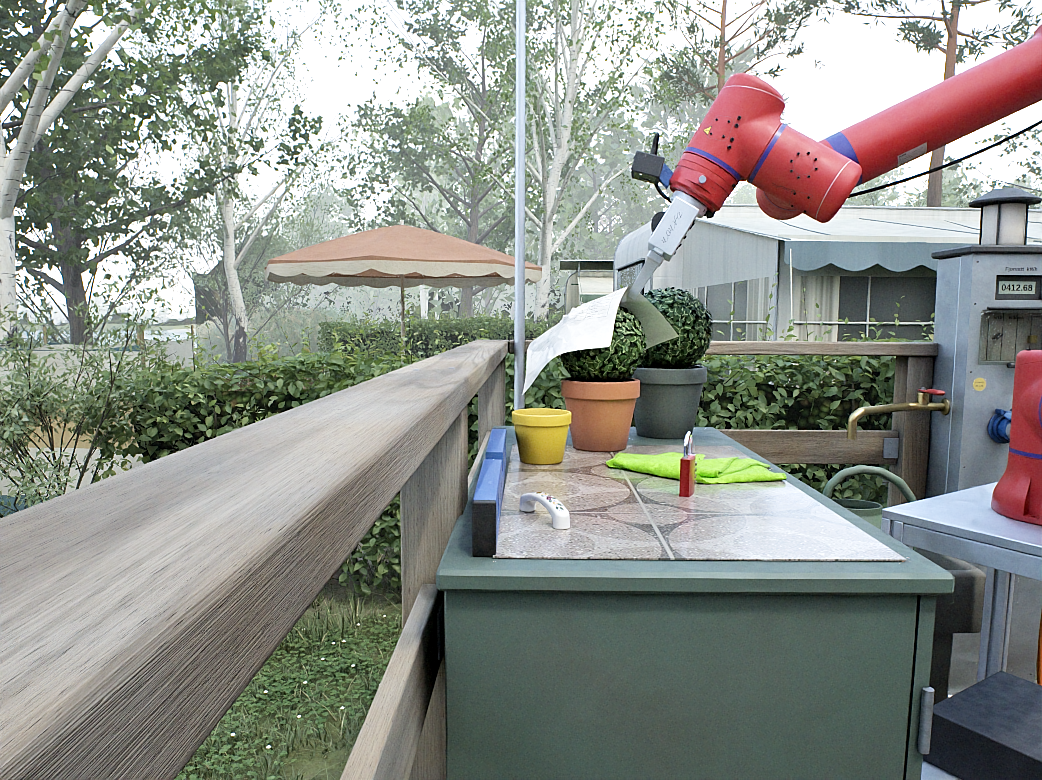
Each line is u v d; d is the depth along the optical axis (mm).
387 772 514
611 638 645
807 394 3664
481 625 647
